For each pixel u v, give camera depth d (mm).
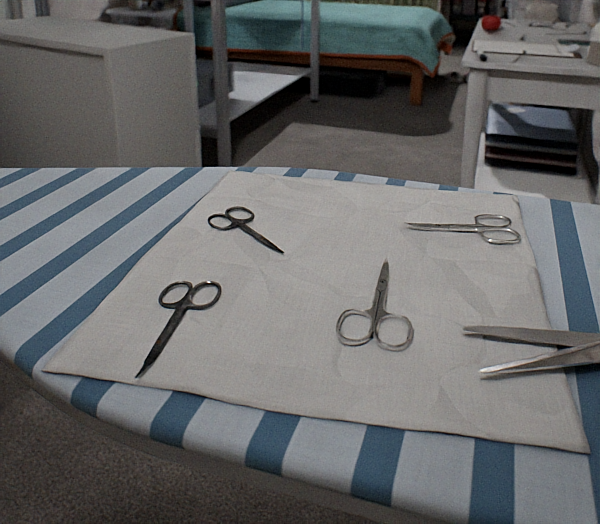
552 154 2150
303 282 385
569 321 352
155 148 1852
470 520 234
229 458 262
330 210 485
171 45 1840
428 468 251
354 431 270
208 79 2809
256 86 3194
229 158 2550
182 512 1042
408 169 2632
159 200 501
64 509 1043
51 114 1871
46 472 1114
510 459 257
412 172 2599
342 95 3832
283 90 3951
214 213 476
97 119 1762
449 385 297
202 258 409
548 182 1990
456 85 4197
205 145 2882
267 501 1066
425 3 5457
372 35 3573
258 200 502
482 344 329
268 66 3700
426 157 2783
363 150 2859
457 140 3031
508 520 231
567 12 3723
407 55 3495
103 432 294
